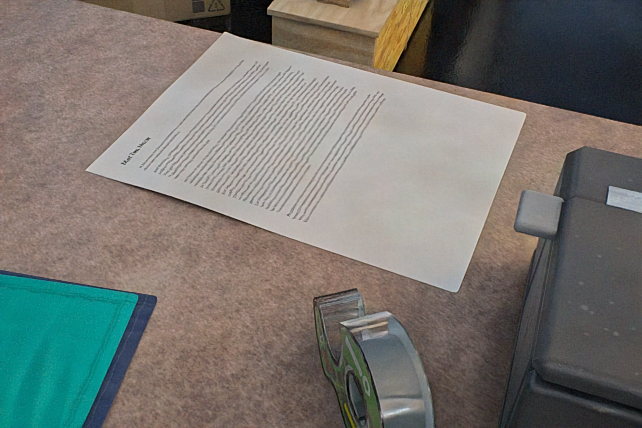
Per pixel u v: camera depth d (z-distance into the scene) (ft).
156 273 1.646
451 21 8.584
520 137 2.051
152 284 1.623
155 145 1.943
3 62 2.194
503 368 1.509
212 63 2.237
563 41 8.376
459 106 2.138
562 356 1.060
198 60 2.241
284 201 1.810
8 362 1.459
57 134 1.971
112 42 2.297
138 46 2.288
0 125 1.986
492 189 1.891
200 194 1.815
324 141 1.982
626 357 1.064
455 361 1.515
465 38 8.332
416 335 1.557
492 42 8.297
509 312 1.612
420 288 1.649
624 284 1.162
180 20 8.303
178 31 2.360
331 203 1.813
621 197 1.356
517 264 1.713
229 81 2.170
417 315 1.595
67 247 1.689
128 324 1.540
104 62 2.218
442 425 1.411
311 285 1.641
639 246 1.223
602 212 1.277
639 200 1.352
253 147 1.951
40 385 1.425
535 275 1.451
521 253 1.739
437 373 1.493
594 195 1.363
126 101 2.087
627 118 7.391
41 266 1.645
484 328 1.578
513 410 1.172
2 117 2.011
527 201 1.313
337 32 6.574
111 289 1.603
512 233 1.784
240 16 8.453
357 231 1.756
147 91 2.125
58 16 2.389
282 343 1.527
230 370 1.476
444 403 1.445
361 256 1.706
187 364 1.482
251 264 1.677
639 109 7.508
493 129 2.069
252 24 8.342
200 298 1.601
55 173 1.862
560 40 8.389
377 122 2.049
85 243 1.700
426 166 1.936
